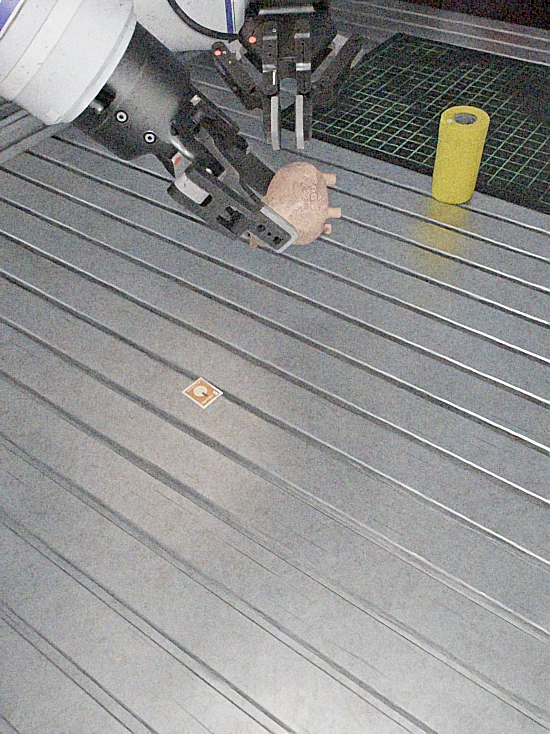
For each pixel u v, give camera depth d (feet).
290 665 1.594
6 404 2.196
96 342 2.388
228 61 1.760
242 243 2.773
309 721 1.508
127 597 1.724
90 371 2.323
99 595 1.771
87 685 1.613
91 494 1.948
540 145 3.241
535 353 2.284
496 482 1.963
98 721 1.521
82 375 2.277
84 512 1.903
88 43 1.166
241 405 2.213
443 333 2.366
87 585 1.791
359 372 2.248
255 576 1.753
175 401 2.183
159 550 1.856
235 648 1.626
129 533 1.857
